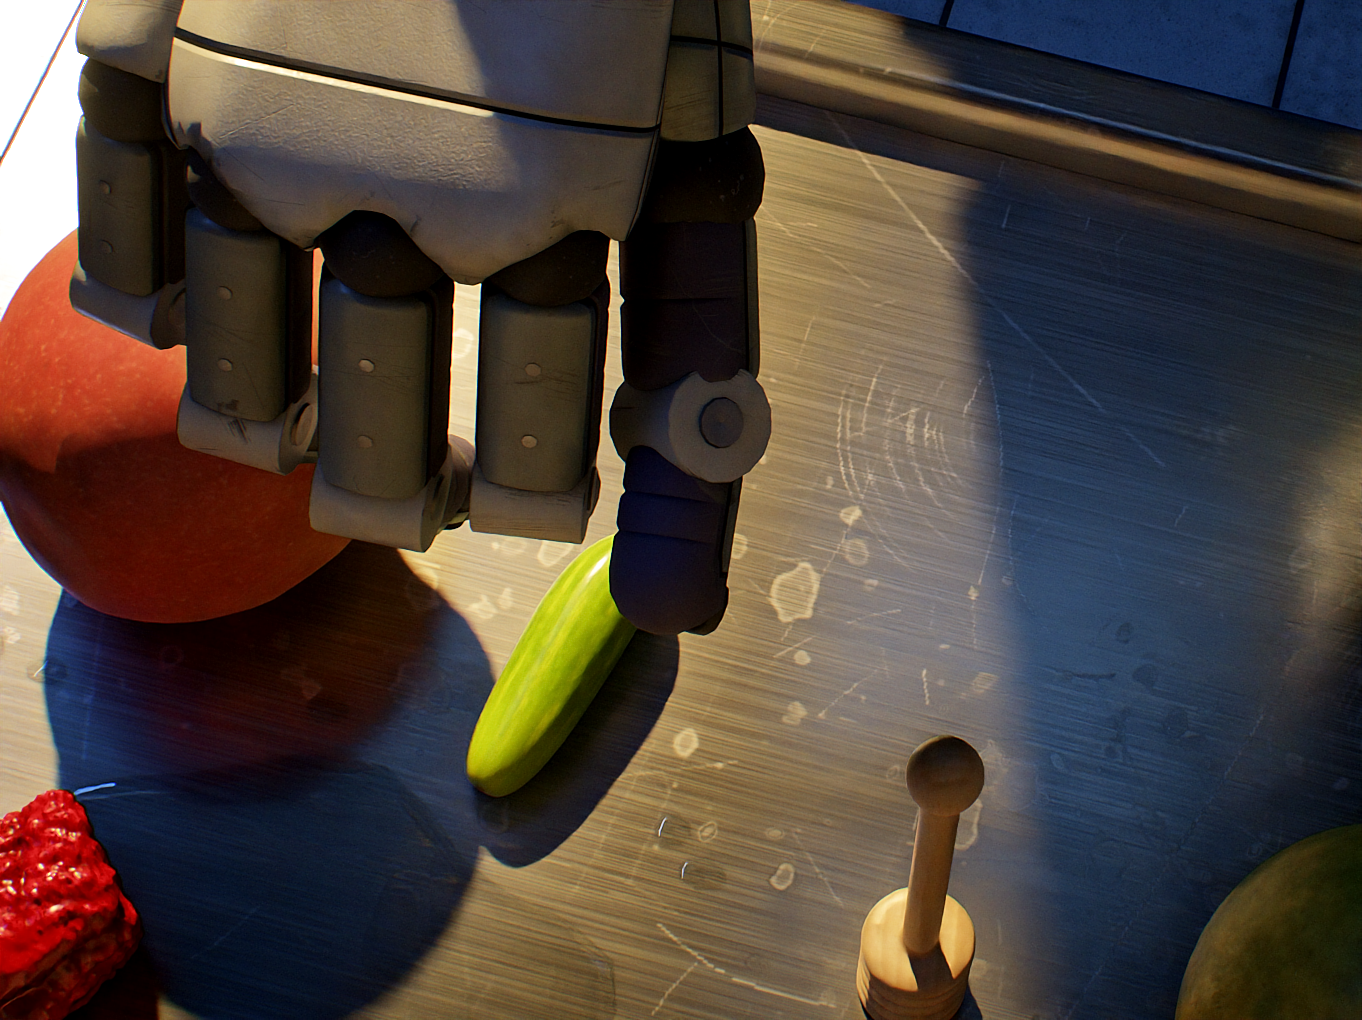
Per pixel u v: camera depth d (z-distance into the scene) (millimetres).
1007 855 561
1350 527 602
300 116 378
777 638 580
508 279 385
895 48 636
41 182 619
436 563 583
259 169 379
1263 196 631
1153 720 577
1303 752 576
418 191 378
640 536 404
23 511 531
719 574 407
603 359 402
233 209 385
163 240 404
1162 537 597
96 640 569
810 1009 543
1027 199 636
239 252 390
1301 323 625
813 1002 544
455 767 562
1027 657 582
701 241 404
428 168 378
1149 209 637
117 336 514
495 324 390
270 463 413
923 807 455
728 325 406
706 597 405
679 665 576
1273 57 1739
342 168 378
